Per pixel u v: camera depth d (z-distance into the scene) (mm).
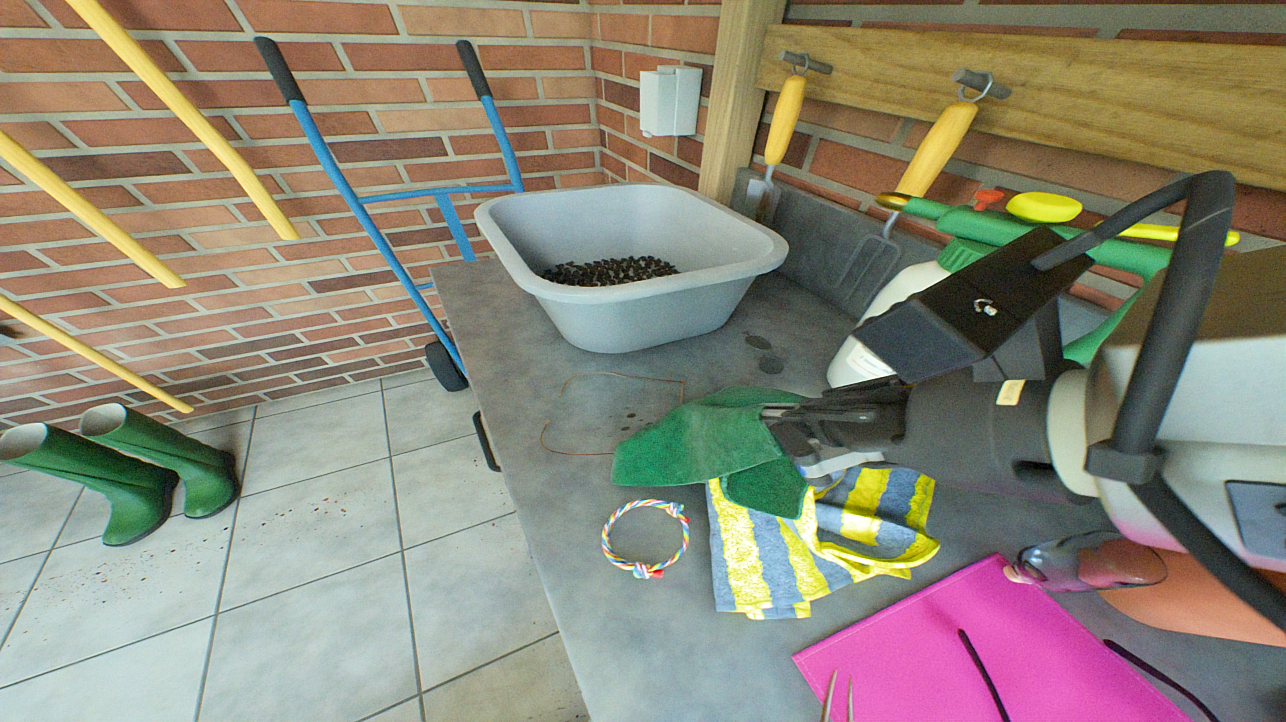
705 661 273
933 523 354
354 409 1461
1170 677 274
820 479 197
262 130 879
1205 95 266
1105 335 306
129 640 916
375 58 858
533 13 897
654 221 664
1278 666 281
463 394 1534
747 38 525
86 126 779
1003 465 148
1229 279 114
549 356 511
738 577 300
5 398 1116
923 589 310
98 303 1020
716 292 467
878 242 514
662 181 976
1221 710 261
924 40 384
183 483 1217
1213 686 271
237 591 999
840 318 597
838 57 460
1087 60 303
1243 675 276
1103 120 309
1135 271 272
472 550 1092
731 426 299
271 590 1003
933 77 391
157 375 1231
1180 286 88
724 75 573
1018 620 296
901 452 179
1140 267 268
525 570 1057
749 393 391
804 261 638
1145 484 99
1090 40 298
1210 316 97
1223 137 267
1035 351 140
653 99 715
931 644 283
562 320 463
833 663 273
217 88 804
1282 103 245
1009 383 152
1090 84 307
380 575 1037
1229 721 257
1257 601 85
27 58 692
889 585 314
